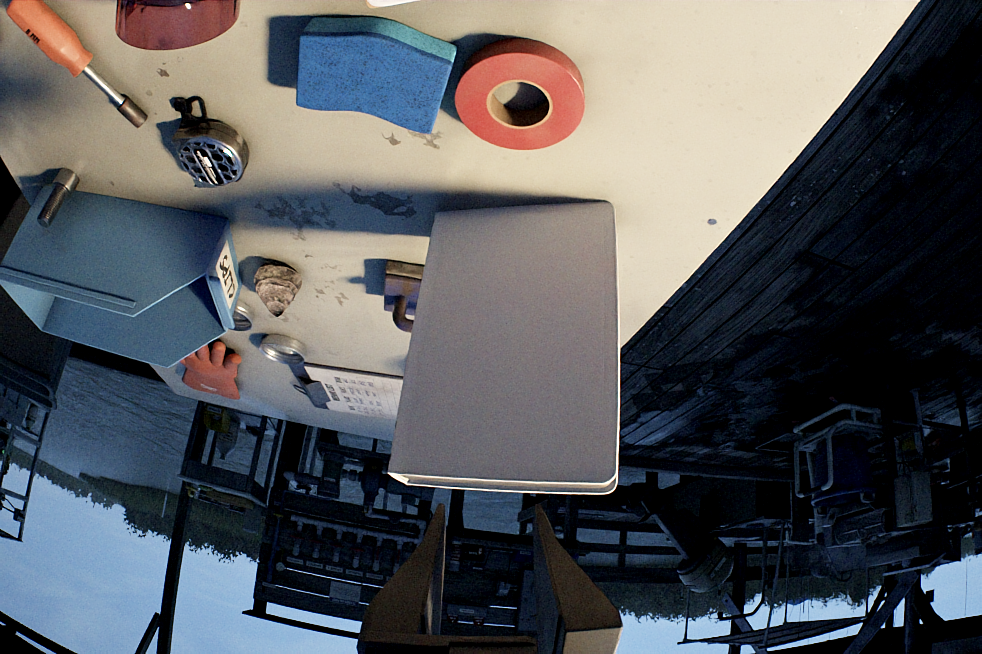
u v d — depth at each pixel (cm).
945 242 147.5
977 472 262.9
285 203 48.0
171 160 42.7
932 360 228.6
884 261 166.5
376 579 337.6
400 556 343.4
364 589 332.8
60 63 27.9
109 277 44.2
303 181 45.0
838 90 28.7
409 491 339.4
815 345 232.1
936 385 256.1
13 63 29.2
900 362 235.6
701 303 212.6
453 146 40.1
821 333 220.8
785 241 169.1
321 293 62.8
